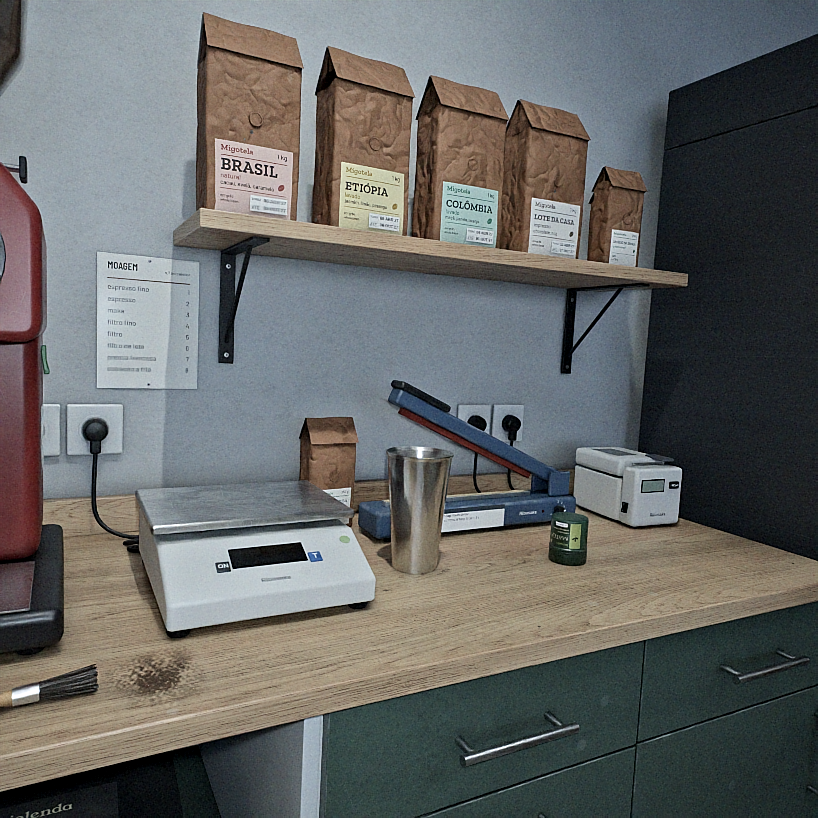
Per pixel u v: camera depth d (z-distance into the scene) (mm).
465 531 1189
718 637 947
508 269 1180
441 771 741
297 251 1079
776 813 1062
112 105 1029
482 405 1405
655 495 1266
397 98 1067
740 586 977
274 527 868
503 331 1419
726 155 1363
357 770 690
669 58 1554
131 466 1099
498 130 1158
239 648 704
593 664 835
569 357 1502
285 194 996
